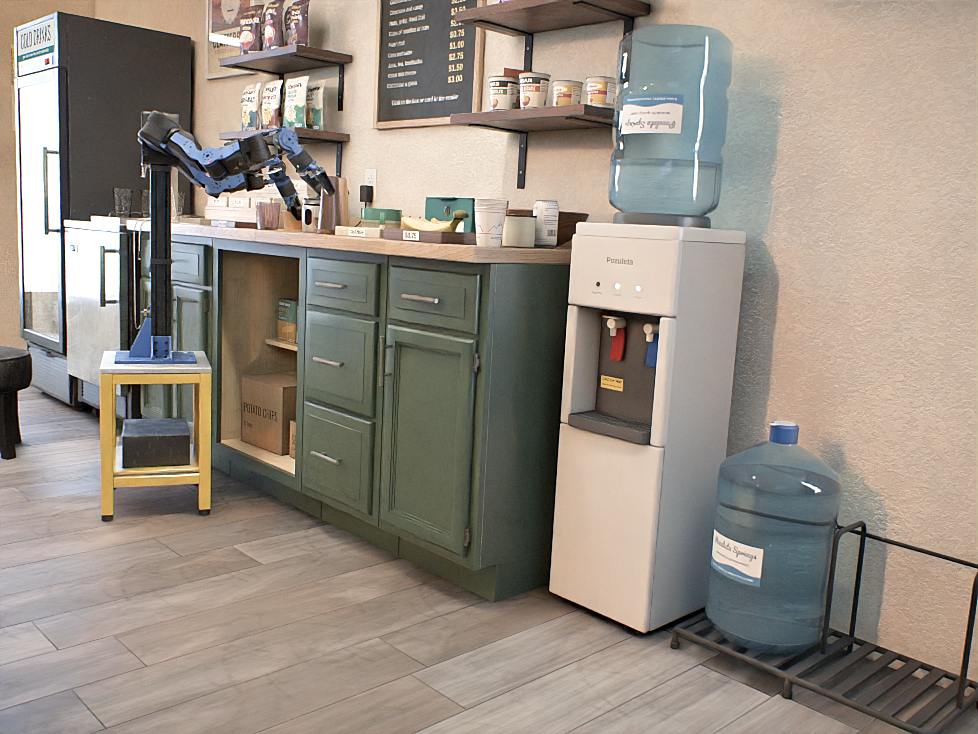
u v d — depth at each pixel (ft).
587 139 8.564
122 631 6.686
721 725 5.839
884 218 6.598
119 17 16.154
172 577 7.721
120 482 8.992
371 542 8.790
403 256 7.752
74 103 12.952
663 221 6.815
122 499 9.717
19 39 13.880
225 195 13.748
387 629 6.956
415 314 7.589
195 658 6.341
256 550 8.447
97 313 12.258
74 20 12.793
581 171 8.643
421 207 10.403
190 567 7.959
